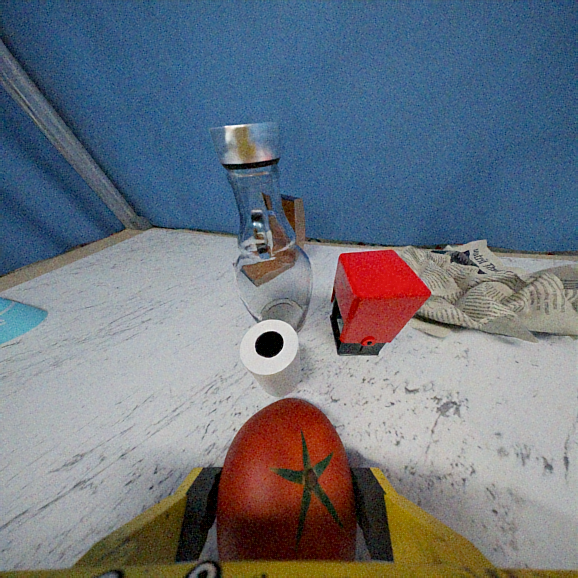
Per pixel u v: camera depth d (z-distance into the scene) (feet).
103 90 0.894
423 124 0.626
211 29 0.642
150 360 0.540
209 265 0.936
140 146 1.037
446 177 0.697
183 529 0.215
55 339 0.637
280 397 0.430
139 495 0.339
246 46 0.642
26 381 0.530
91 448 0.398
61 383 0.515
